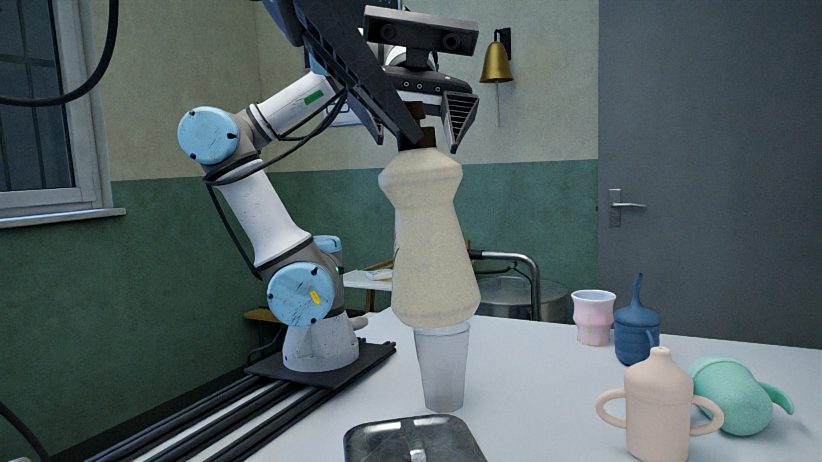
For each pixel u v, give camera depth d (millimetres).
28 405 1994
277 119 785
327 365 825
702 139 1880
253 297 3000
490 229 2446
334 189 2856
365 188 2756
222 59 2765
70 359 2125
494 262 2459
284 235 708
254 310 2926
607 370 842
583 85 2160
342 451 639
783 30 1728
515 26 2261
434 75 578
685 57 1870
